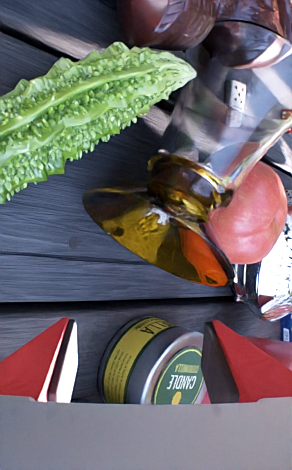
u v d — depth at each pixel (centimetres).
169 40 22.1
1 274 21.9
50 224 23.8
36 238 23.2
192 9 20.8
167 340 26.9
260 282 35.7
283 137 44.4
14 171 16.8
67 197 24.4
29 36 21.5
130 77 18.7
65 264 25.0
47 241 23.8
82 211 25.4
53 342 9.0
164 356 26.0
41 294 24.0
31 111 16.5
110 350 28.3
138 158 28.2
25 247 22.7
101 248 27.0
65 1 21.8
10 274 22.3
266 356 8.6
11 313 23.0
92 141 19.4
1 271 21.8
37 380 7.4
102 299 28.0
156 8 20.6
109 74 18.6
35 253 23.3
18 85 18.2
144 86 19.5
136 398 25.5
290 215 37.4
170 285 33.2
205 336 10.5
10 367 7.8
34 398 6.8
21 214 22.2
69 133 17.8
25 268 22.9
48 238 23.8
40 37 21.5
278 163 44.9
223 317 40.5
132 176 28.1
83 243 25.8
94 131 19.0
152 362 25.8
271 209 28.0
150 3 20.6
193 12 21.0
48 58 21.8
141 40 21.8
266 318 36.9
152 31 21.1
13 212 21.8
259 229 28.0
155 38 21.4
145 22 21.1
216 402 8.8
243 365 8.2
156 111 28.8
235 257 29.6
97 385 28.7
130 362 26.8
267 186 27.9
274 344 34.8
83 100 17.7
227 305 40.8
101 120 18.9
